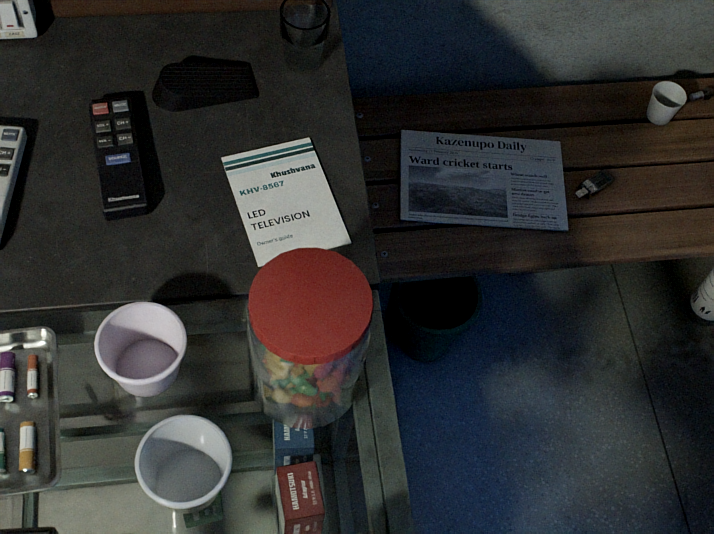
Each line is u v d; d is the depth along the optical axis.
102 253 1.053
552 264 1.665
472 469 1.932
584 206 1.729
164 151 1.126
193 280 1.047
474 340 2.074
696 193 1.764
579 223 1.710
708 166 1.797
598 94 1.861
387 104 1.805
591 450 1.973
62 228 1.064
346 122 1.169
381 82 1.861
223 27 1.227
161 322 0.978
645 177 1.772
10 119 1.130
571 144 1.795
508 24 1.769
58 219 1.070
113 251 1.056
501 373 2.041
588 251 1.683
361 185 1.126
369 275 1.068
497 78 1.895
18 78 1.160
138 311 0.966
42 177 1.095
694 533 1.906
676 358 2.093
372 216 1.681
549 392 2.029
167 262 1.055
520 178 1.740
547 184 1.738
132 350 0.997
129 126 1.109
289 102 1.177
